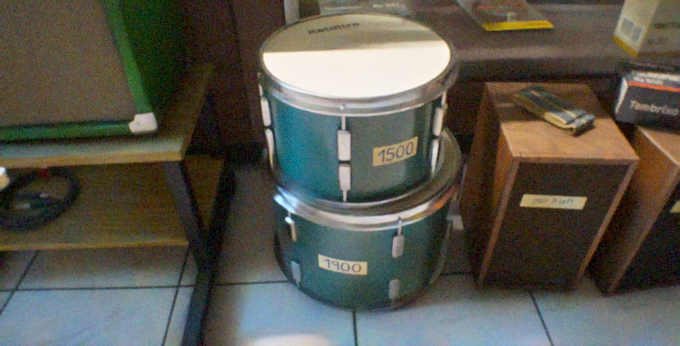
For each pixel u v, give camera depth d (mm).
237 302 757
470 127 965
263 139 961
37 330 714
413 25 656
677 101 601
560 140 611
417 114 540
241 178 1007
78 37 521
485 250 711
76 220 764
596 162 584
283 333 711
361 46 604
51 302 757
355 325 721
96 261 828
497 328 710
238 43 824
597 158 580
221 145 875
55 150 599
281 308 746
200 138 952
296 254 717
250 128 942
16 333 711
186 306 752
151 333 712
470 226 815
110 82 561
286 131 576
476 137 786
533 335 698
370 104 500
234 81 871
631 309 725
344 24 664
